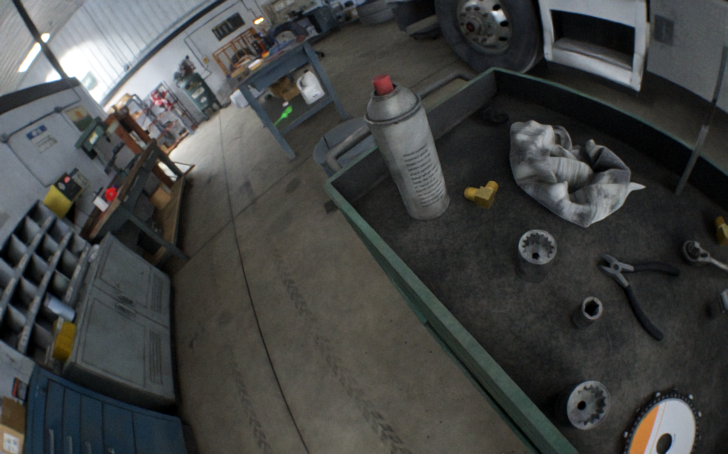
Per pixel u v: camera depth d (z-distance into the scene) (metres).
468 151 0.423
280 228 1.850
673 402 0.102
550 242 0.238
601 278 0.223
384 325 1.138
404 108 0.254
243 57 5.975
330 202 1.532
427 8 2.464
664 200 0.217
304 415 0.999
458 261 0.318
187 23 4.900
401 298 1.186
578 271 0.241
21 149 0.999
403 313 1.138
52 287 0.969
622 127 0.277
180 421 1.054
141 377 1.052
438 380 0.906
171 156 5.875
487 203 0.335
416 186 0.324
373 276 1.316
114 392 0.891
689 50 0.427
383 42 3.893
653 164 0.249
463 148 0.432
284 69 2.012
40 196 1.179
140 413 0.842
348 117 2.439
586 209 0.248
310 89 2.226
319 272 1.468
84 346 0.797
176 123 6.301
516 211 0.322
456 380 0.878
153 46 4.740
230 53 6.057
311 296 1.391
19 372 0.460
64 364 0.692
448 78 0.500
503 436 0.676
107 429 0.597
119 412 0.727
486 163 0.391
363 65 3.396
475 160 0.404
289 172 2.285
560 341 0.211
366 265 1.373
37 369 0.429
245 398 1.145
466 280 0.299
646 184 0.243
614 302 0.201
